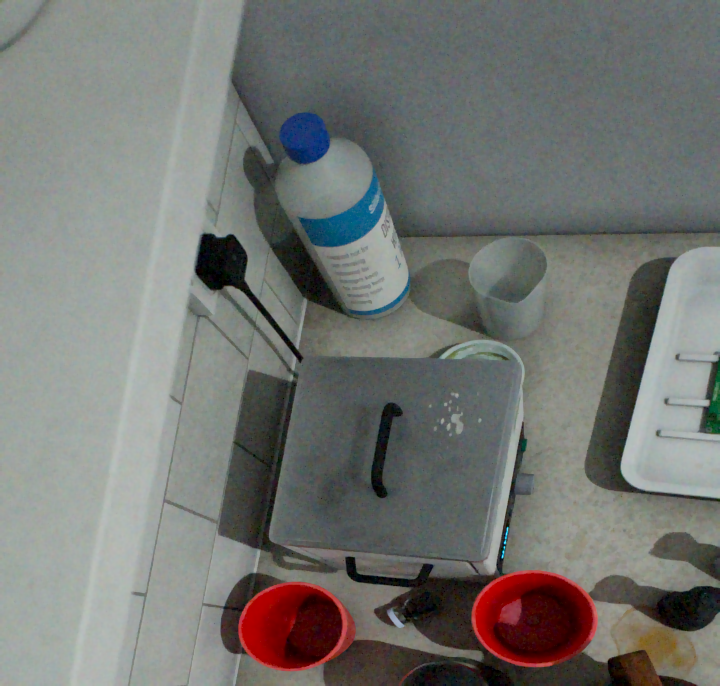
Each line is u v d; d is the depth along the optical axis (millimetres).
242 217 618
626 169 615
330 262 649
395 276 698
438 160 632
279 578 766
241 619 670
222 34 215
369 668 738
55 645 203
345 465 548
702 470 673
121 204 206
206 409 616
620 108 549
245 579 757
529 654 675
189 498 614
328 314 769
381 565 648
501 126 582
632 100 540
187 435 593
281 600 703
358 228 603
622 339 699
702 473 673
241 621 670
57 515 205
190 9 204
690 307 683
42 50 215
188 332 567
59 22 214
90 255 207
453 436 530
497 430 523
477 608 624
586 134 580
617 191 645
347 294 706
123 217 205
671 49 491
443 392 534
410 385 540
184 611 641
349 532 544
